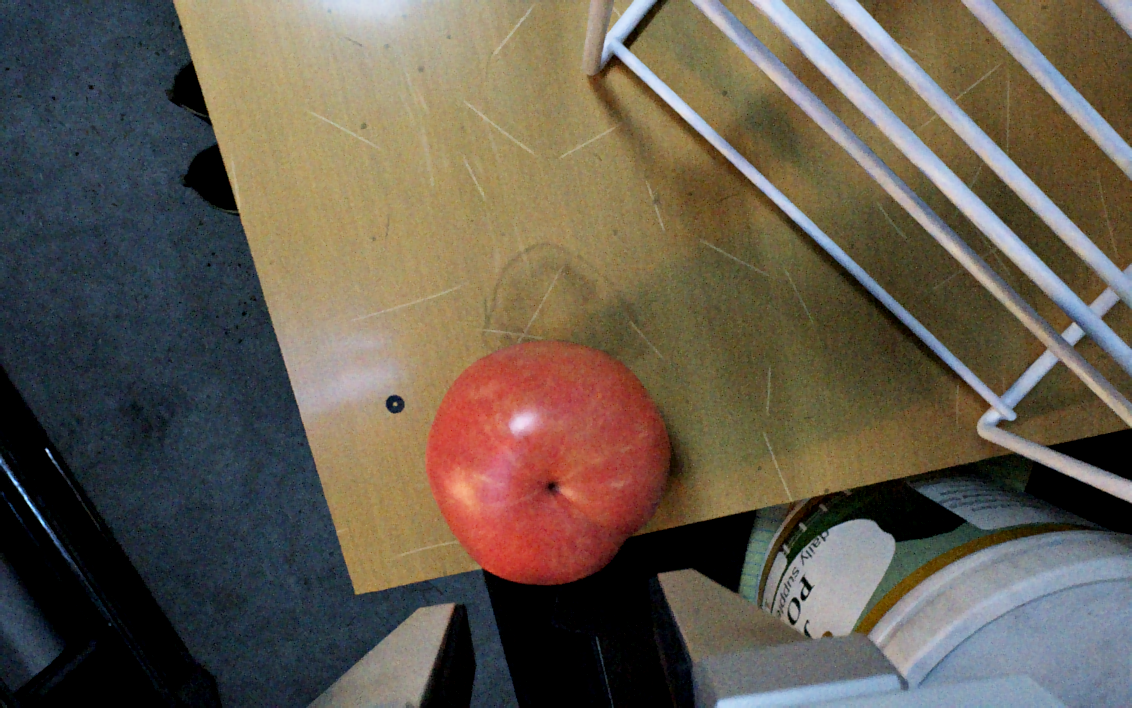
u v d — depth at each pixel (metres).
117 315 1.114
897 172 0.254
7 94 1.041
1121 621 0.227
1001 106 0.251
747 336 0.264
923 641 0.226
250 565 1.211
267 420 1.160
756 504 0.278
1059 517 0.268
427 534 0.274
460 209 0.249
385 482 0.268
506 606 0.385
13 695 0.900
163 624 1.213
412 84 0.240
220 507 1.187
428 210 0.249
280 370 1.144
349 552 0.274
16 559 1.087
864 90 0.140
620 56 0.232
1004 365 0.271
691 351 0.264
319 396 0.260
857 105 0.142
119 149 1.064
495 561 0.202
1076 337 0.263
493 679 1.278
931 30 0.245
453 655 0.109
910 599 0.245
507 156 0.246
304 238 0.249
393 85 0.240
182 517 1.187
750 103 0.247
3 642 0.950
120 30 1.031
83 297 1.106
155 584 1.209
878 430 0.274
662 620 0.111
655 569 0.370
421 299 0.255
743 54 0.243
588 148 0.247
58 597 1.102
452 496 0.201
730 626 0.102
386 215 0.248
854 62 0.245
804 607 0.306
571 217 0.252
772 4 0.136
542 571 0.203
